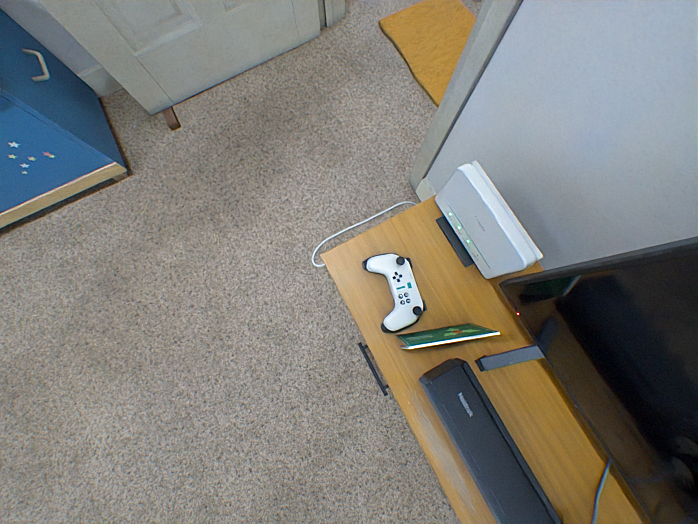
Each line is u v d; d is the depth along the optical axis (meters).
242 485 0.884
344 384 0.944
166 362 0.961
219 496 0.878
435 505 0.870
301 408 0.929
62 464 0.898
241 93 1.182
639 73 0.350
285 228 1.058
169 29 0.943
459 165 0.776
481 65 0.536
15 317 0.994
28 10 0.881
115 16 0.845
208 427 0.918
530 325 0.457
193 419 0.924
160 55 0.982
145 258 1.036
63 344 0.974
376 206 1.075
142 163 1.117
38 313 0.997
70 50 1.015
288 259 1.033
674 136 0.348
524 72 0.483
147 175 1.106
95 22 0.823
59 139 0.849
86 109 1.003
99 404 0.934
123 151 1.128
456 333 0.467
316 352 0.966
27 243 1.050
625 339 0.304
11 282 1.020
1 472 0.894
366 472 0.890
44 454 0.904
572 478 0.482
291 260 1.033
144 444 0.909
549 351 0.444
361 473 0.889
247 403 0.933
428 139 0.828
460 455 0.473
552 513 0.425
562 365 0.430
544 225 0.604
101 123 1.055
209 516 0.867
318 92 1.181
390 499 0.874
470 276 0.555
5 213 0.972
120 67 0.952
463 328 0.496
